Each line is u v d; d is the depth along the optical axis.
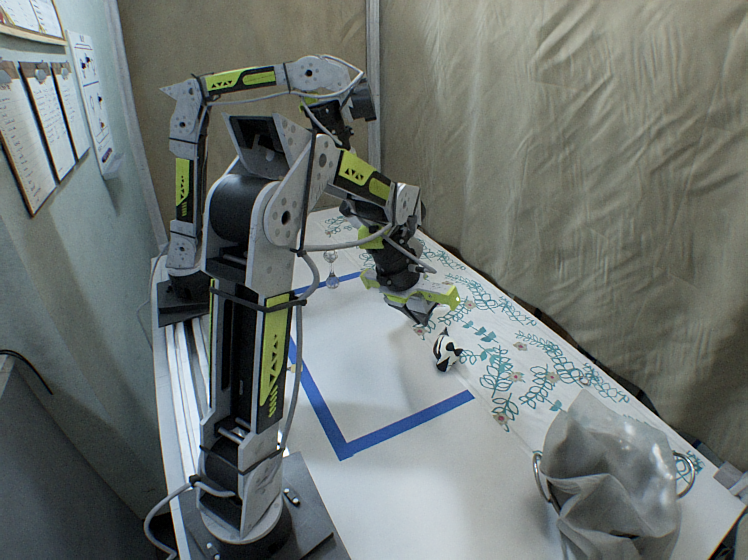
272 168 0.356
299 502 0.460
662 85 0.474
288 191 0.296
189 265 0.799
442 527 0.489
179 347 0.734
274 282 0.318
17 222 0.609
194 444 0.560
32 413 0.702
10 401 0.632
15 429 0.620
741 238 0.435
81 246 0.984
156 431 1.265
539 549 0.450
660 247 0.566
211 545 0.401
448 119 0.965
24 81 0.707
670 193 0.524
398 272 0.580
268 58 1.047
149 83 0.930
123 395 1.036
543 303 0.875
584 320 0.758
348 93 0.603
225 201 0.291
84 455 0.886
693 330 0.539
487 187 0.917
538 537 0.464
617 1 0.491
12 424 0.616
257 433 0.343
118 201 1.594
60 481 0.720
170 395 0.685
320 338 0.818
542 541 0.459
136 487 1.028
